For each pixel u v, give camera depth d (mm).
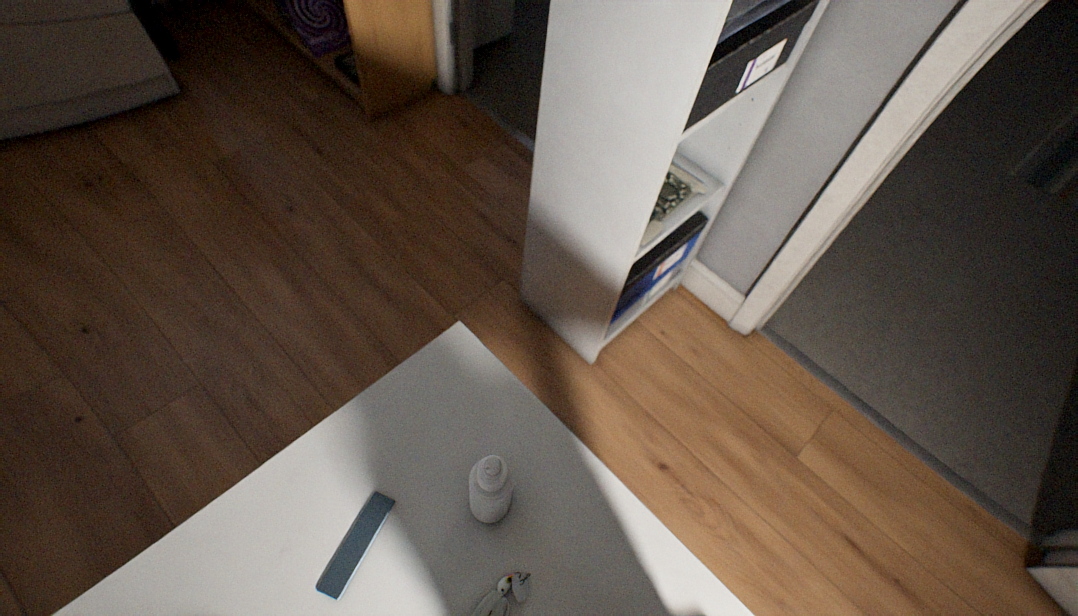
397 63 1859
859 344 1668
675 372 1555
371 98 1875
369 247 1668
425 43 1889
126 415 1345
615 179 1039
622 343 1586
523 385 690
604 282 1258
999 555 1392
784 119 1192
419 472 623
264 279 1575
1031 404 1621
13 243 1557
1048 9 2718
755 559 1319
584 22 887
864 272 1816
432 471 625
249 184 1745
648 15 798
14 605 1165
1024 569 1384
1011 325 1763
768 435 1486
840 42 1033
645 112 900
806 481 1431
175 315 1491
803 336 1662
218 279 1560
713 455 1441
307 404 1402
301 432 1364
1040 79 2453
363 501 602
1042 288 1853
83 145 1755
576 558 594
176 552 561
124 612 537
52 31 1612
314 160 1824
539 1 2431
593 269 1260
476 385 684
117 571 551
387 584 564
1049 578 1345
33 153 1717
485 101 2061
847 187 1165
